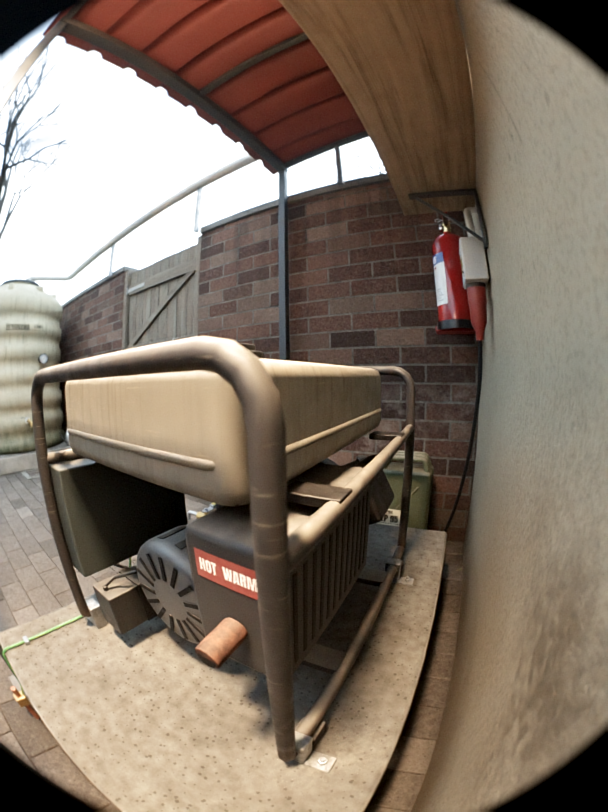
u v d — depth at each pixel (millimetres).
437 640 697
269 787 184
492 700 208
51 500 443
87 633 450
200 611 305
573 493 196
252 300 1730
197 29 499
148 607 489
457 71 254
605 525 128
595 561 128
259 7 440
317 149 1360
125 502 554
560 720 69
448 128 413
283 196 1482
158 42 521
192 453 276
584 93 58
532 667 158
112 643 444
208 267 1880
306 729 268
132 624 450
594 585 118
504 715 154
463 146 458
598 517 141
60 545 446
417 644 475
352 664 406
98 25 313
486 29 111
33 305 2255
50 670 309
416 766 288
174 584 390
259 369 187
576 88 62
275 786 187
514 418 491
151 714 294
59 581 885
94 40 360
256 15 479
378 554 861
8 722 204
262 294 1695
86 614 463
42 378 380
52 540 1180
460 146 461
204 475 271
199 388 265
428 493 1104
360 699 357
